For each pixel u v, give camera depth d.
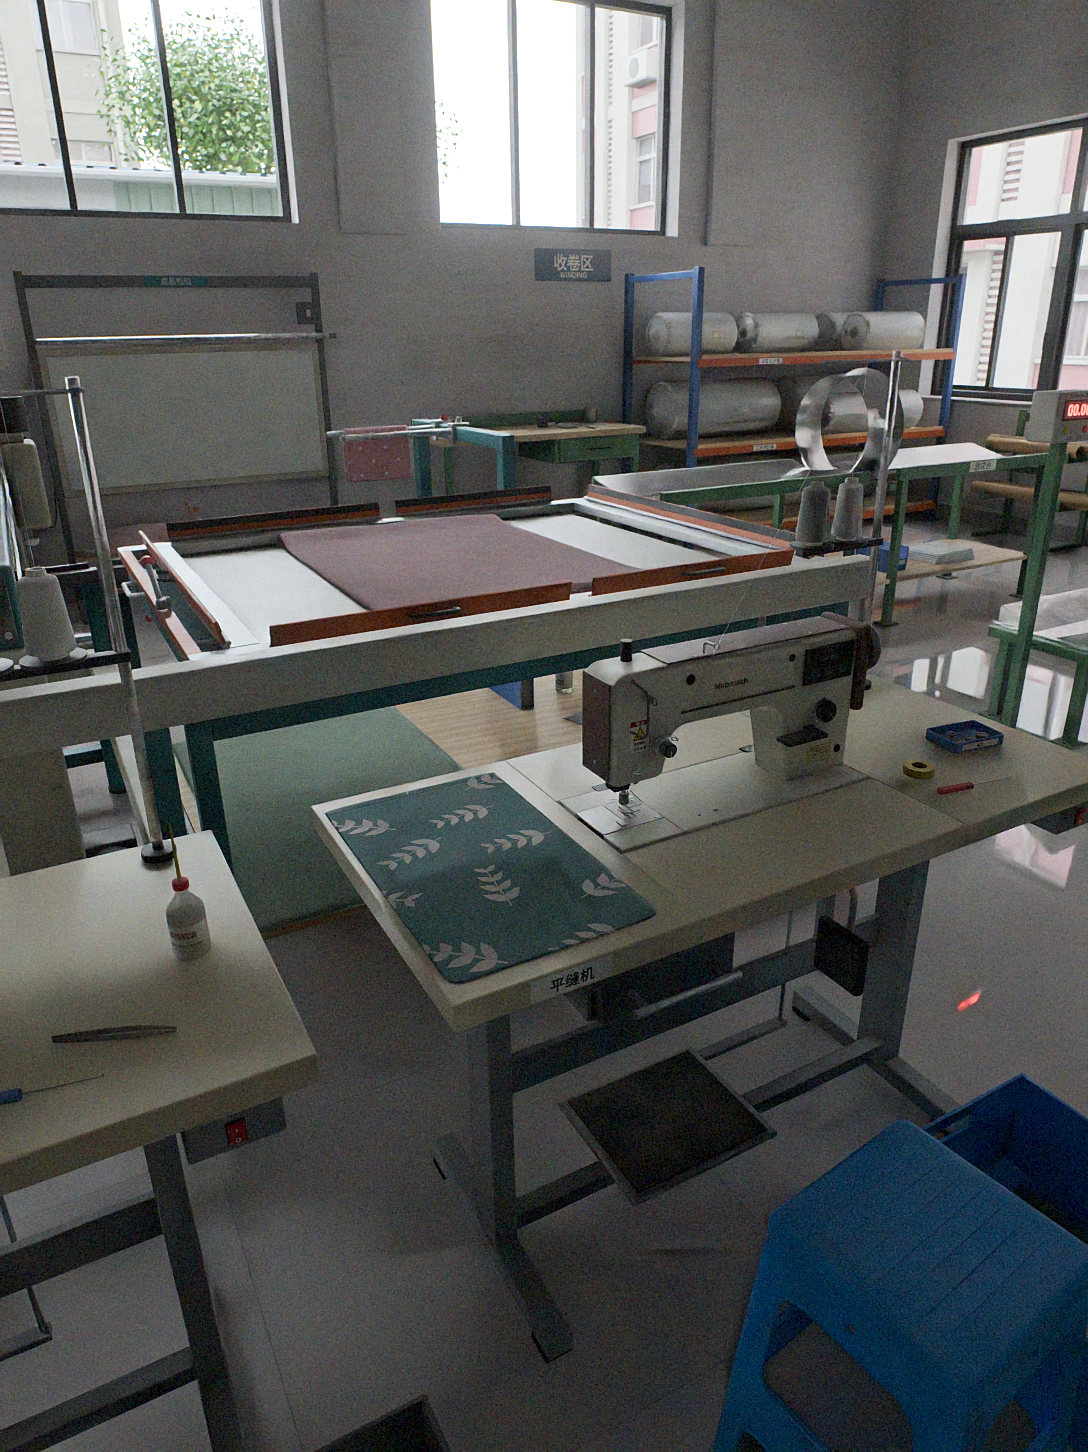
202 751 1.847
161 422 5.414
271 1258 1.604
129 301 5.260
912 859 1.362
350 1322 1.497
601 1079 1.983
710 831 1.395
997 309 7.049
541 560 2.684
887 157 7.354
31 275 4.899
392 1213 1.685
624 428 6.275
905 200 7.379
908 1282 1.053
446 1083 1.978
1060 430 3.099
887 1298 1.035
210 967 1.111
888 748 1.659
